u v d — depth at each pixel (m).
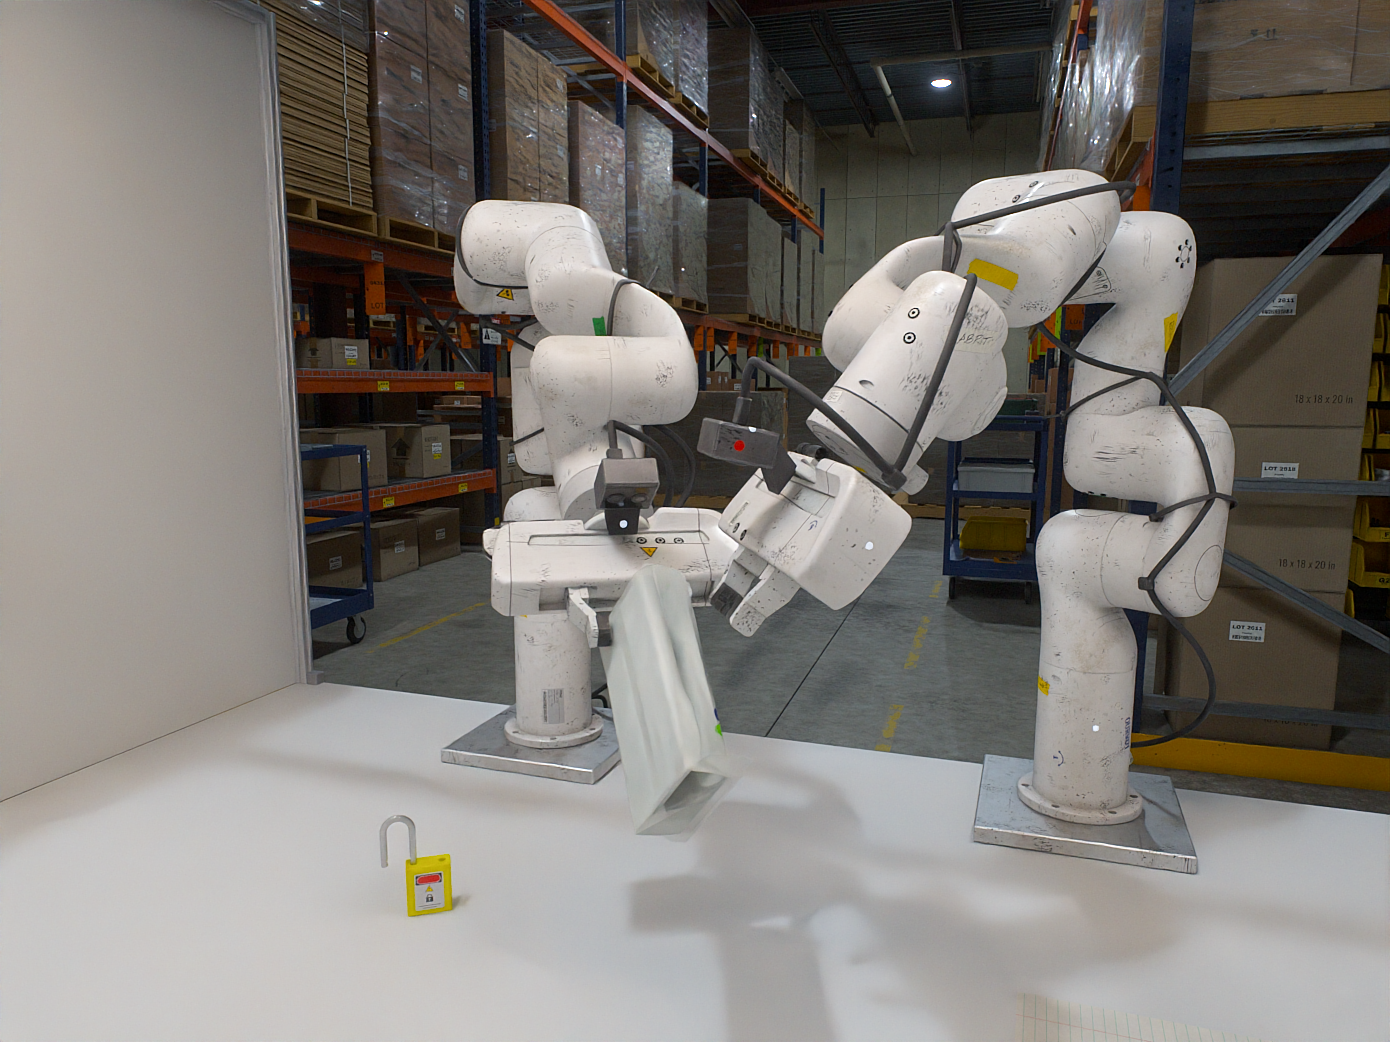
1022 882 0.911
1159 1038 0.694
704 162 11.042
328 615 4.161
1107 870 0.934
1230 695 3.241
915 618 4.934
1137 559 0.927
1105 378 0.963
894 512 0.569
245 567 1.393
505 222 0.964
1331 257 2.980
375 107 5.266
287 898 0.877
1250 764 2.954
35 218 1.078
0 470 1.056
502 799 1.086
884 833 1.009
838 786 1.125
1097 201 0.820
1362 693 3.765
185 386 1.279
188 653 1.306
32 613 1.099
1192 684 3.270
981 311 0.616
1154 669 4.070
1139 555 0.927
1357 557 4.404
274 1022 0.707
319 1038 0.690
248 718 1.343
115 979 0.757
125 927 0.829
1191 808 1.071
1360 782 2.873
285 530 1.464
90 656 1.170
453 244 6.297
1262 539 3.146
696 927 0.833
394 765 1.181
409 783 1.129
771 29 14.376
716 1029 0.702
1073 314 6.593
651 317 0.887
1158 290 0.916
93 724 1.178
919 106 18.339
